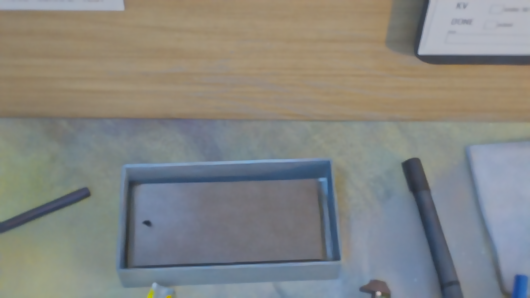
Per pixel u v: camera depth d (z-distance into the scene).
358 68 0.689
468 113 0.745
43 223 0.699
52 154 0.737
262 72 0.695
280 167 0.704
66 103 0.735
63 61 0.683
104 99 0.729
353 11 0.629
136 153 0.739
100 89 0.717
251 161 0.694
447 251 0.673
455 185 0.724
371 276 0.675
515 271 0.671
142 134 0.750
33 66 0.689
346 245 0.691
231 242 0.671
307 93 0.720
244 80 0.704
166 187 0.699
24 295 0.663
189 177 0.711
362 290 0.661
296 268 0.648
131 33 0.652
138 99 0.729
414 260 0.684
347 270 0.678
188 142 0.746
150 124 0.756
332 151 0.742
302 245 0.670
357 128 0.756
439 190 0.721
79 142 0.745
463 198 0.716
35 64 0.687
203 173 0.706
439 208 0.711
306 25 0.643
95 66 0.689
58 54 0.676
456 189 0.721
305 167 0.706
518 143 0.742
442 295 0.667
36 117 0.756
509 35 0.628
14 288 0.667
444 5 0.600
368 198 0.716
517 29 0.622
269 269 0.648
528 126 0.759
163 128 0.754
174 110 0.743
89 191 0.706
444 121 0.758
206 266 0.641
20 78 0.704
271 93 0.720
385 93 0.719
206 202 0.692
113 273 0.675
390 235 0.696
